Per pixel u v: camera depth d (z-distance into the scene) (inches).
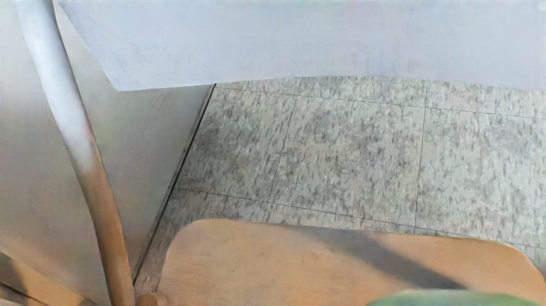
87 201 14.17
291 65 13.30
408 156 39.23
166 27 12.25
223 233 18.29
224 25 12.13
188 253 18.04
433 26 11.29
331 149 40.82
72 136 12.85
